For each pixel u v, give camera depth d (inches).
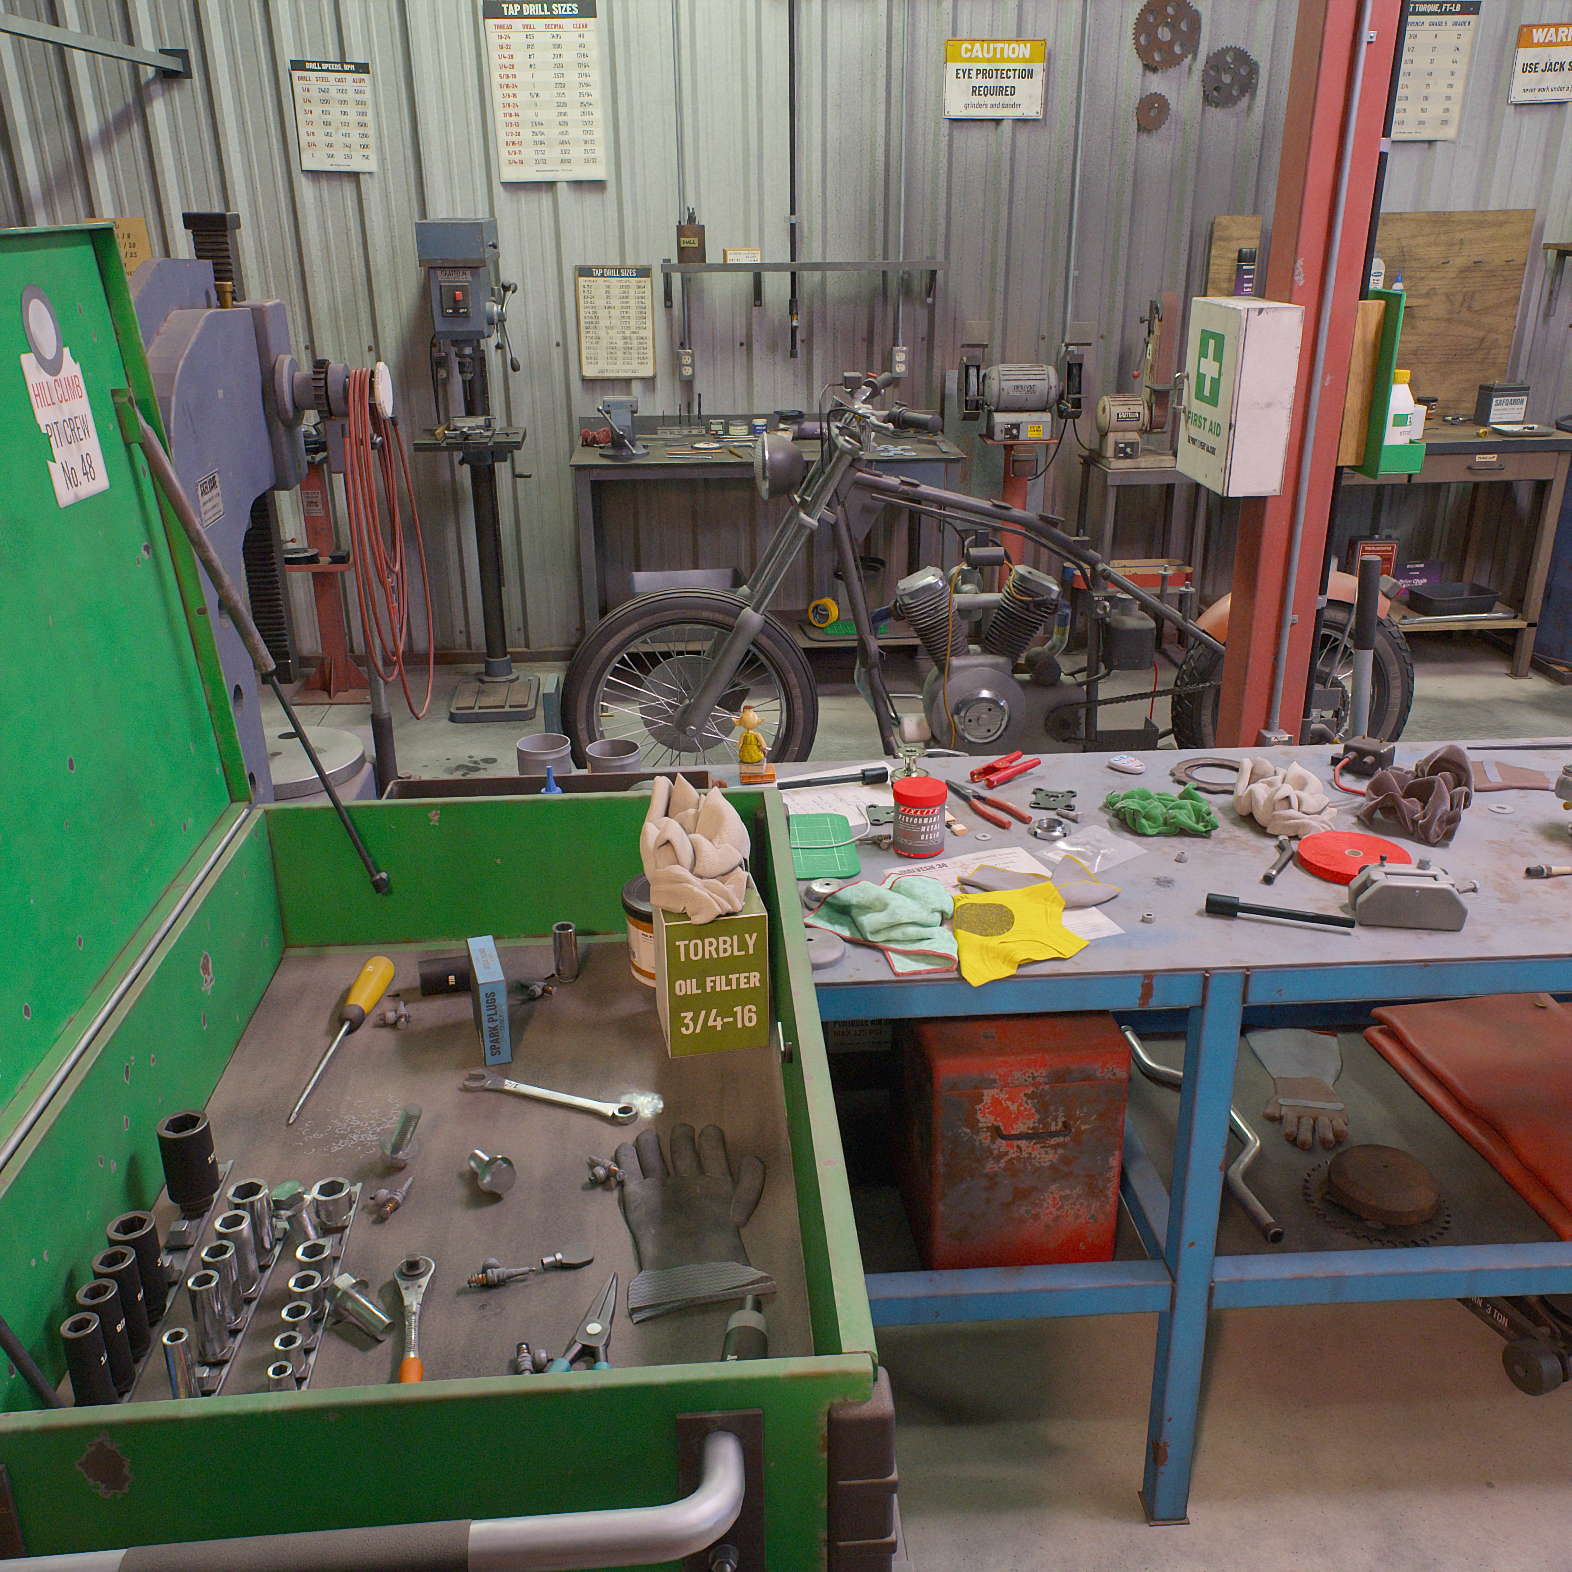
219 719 60.84
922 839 81.19
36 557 46.88
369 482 75.03
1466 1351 95.41
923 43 206.51
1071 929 73.86
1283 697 127.31
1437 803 82.83
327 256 211.04
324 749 82.50
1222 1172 74.74
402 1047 56.75
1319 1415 90.47
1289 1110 93.76
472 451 198.40
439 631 232.13
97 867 48.93
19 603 45.44
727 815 55.39
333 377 75.34
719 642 151.03
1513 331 225.16
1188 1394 79.97
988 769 93.06
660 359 219.45
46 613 47.15
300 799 78.52
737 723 91.15
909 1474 86.38
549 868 63.74
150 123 202.48
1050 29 207.14
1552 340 228.31
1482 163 218.03
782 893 53.92
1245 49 209.93
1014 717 149.02
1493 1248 79.65
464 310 190.02
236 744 61.28
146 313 64.06
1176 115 212.40
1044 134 211.98
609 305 214.79
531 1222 47.13
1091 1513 83.90
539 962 62.86
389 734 83.29
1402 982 71.37
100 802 49.63
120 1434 31.42
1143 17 206.06
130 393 54.18
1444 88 212.69
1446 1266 78.33
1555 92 214.03
